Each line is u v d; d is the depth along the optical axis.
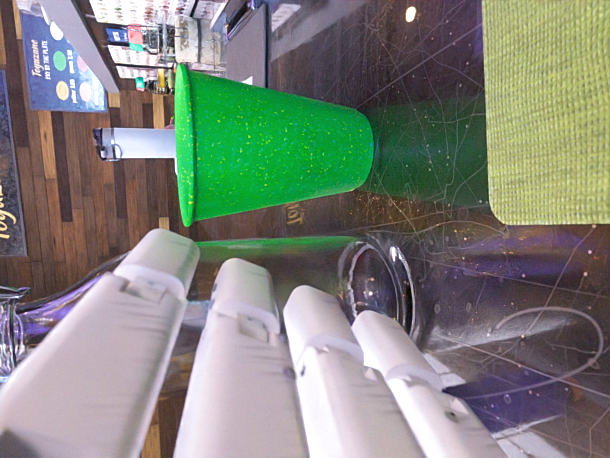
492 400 0.163
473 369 0.172
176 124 0.257
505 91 0.145
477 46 0.161
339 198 0.285
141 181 4.252
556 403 0.137
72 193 4.065
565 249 0.131
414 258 0.207
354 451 0.054
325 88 0.297
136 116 4.114
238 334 0.068
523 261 0.146
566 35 0.123
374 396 0.069
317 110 0.224
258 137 0.203
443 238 0.186
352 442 0.056
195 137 0.187
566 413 0.134
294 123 0.213
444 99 0.180
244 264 0.105
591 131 0.118
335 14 0.276
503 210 0.149
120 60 1.618
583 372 0.128
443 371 0.191
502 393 0.158
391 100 0.219
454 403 0.083
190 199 0.197
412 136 0.203
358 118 0.236
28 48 3.695
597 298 0.123
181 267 0.085
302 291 0.108
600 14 0.114
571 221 0.125
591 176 0.119
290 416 0.054
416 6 0.195
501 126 0.148
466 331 0.175
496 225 0.157
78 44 1.315
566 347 0.133
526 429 0.149
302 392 0.076
